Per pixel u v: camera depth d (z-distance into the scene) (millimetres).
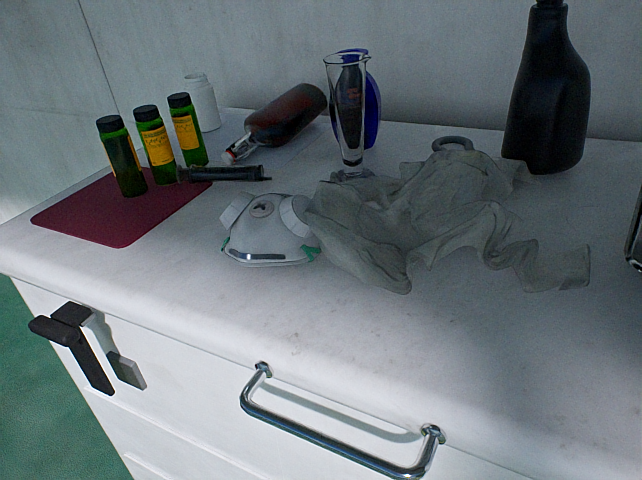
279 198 463
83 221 569
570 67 482
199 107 758
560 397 310
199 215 559
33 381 1182
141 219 558
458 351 350
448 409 315
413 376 336
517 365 335
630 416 294
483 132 667
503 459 302
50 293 550
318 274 443
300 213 445
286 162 654
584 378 320
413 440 360
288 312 404
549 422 297
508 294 394
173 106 621
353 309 399
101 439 1023
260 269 459
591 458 278
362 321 386
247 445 519
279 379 386
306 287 429
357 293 415
